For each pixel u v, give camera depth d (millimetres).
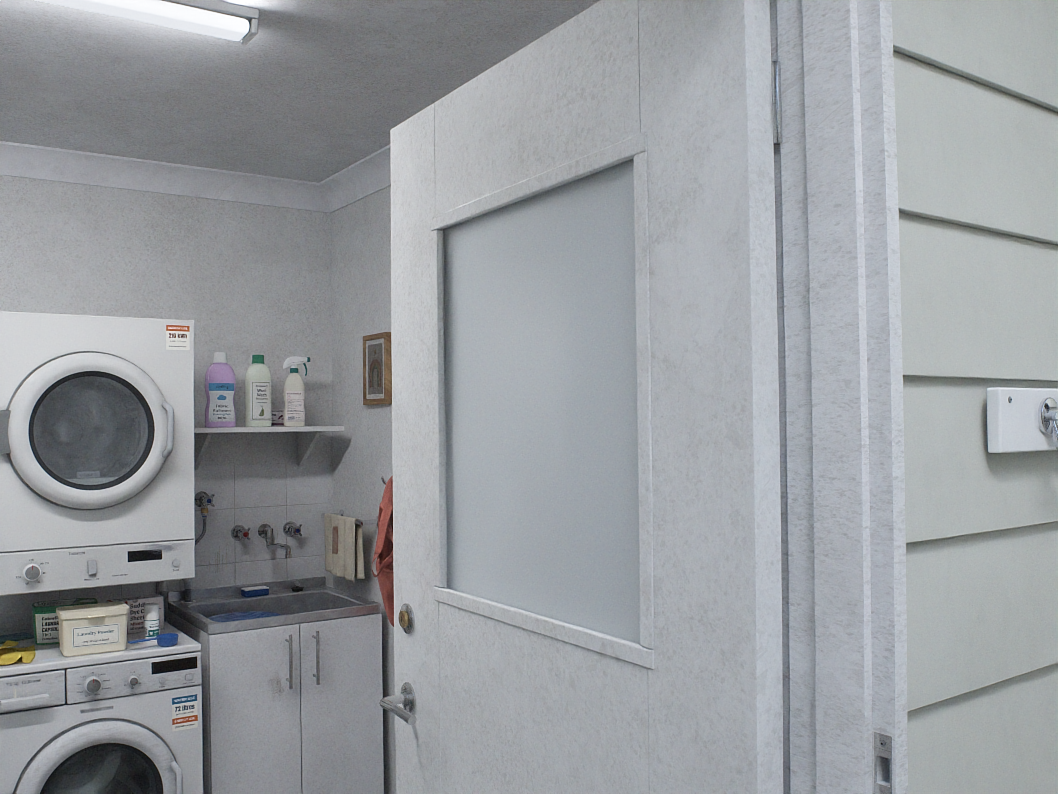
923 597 960
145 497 2852
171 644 2840
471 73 2541
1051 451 1113
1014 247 1085
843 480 954
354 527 3406
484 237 1514
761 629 1007
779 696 1020
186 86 2599
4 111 2764
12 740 2578
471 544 1545
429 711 1631
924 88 990
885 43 936
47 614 2859
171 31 2230
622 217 1222
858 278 941
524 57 1386
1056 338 1123
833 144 965
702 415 1073
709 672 1061
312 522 3714
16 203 3152
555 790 1312
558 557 1339
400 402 1729
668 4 1122
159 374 2885
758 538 1008
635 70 1174
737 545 1027
